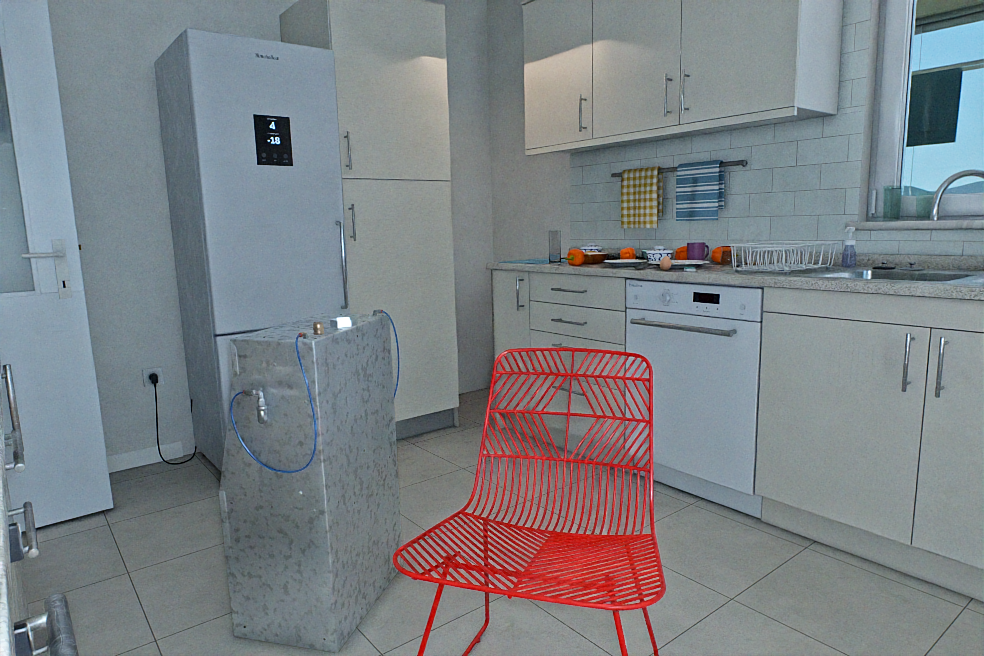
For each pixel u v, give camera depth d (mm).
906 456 1844
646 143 3130
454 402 3419
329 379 1587
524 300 3111
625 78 2777
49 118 2258
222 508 1659
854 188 2404
